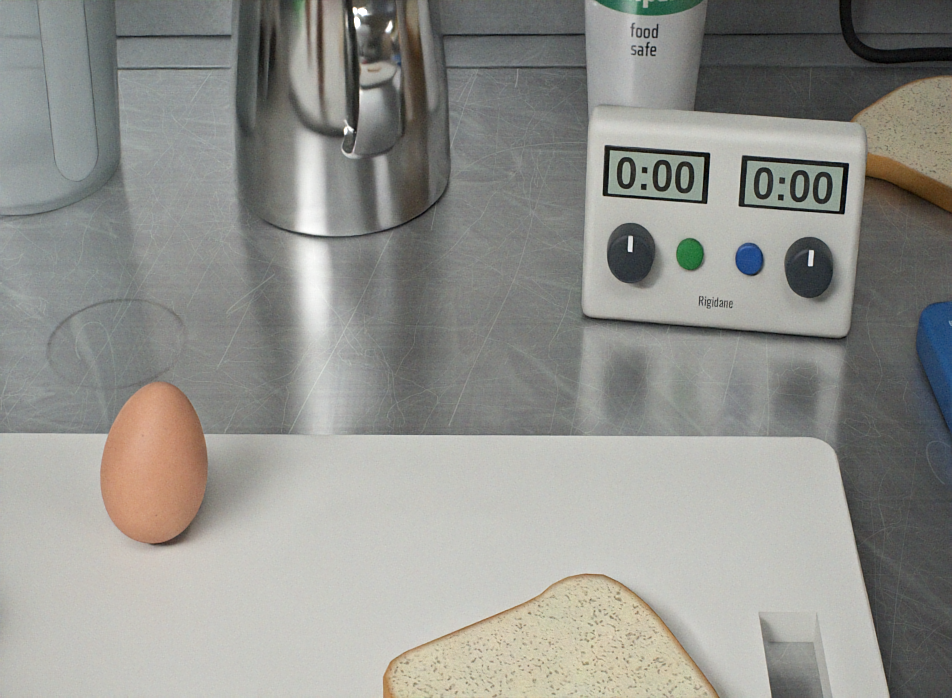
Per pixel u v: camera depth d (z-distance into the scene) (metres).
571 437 0.801
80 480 0.777
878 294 0.910
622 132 0.854
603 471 0.784
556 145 1.017
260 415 0.833
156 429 0.719
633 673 0.677
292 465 0.785
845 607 0.722
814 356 0.870
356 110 0.914
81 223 0.953
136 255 0.931
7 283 0.911
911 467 0.809
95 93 1.057
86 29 1.107
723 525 0.758
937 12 1.114
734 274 0.872
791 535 0.754
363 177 0.930
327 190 0.931
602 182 0.864
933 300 0.906
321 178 0.928
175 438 0.721
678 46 0.974
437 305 0.900
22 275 0.917
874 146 0.994
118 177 0.988
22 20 1.104
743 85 1.070
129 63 1.085
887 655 0.722
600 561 0.741
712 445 0.797
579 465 0.786
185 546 0.746
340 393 0.846
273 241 0.942
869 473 0.806
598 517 0.761
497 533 0.753
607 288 0.883
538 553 0.744
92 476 0.779
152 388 0.726
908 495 0.795
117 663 0.696
